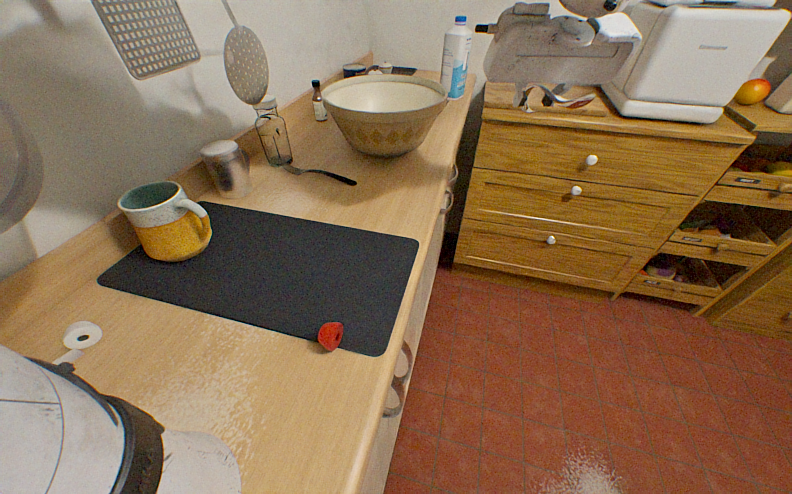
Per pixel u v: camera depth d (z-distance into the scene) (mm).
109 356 366
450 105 1016
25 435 125
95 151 444
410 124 627
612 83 1073
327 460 290
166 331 391
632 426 1138
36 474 127
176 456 220
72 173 423
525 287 1605
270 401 329
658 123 944
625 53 408
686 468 1044
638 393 1226
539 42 391
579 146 1022
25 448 124
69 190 423
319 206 593
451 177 1234
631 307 1532
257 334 388
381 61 1379
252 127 724
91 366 357
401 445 1092
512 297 1579
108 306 420
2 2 335
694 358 1335
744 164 1159
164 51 352
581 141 1010
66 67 396
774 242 1174
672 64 843
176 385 341
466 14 1185
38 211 396
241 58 469
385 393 344
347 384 342
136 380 345
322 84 992
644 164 1007
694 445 1095
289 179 667
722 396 1219
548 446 1090
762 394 1223
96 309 416
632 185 1062
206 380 345
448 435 1115
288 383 343
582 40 383
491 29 385
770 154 1198
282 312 407
